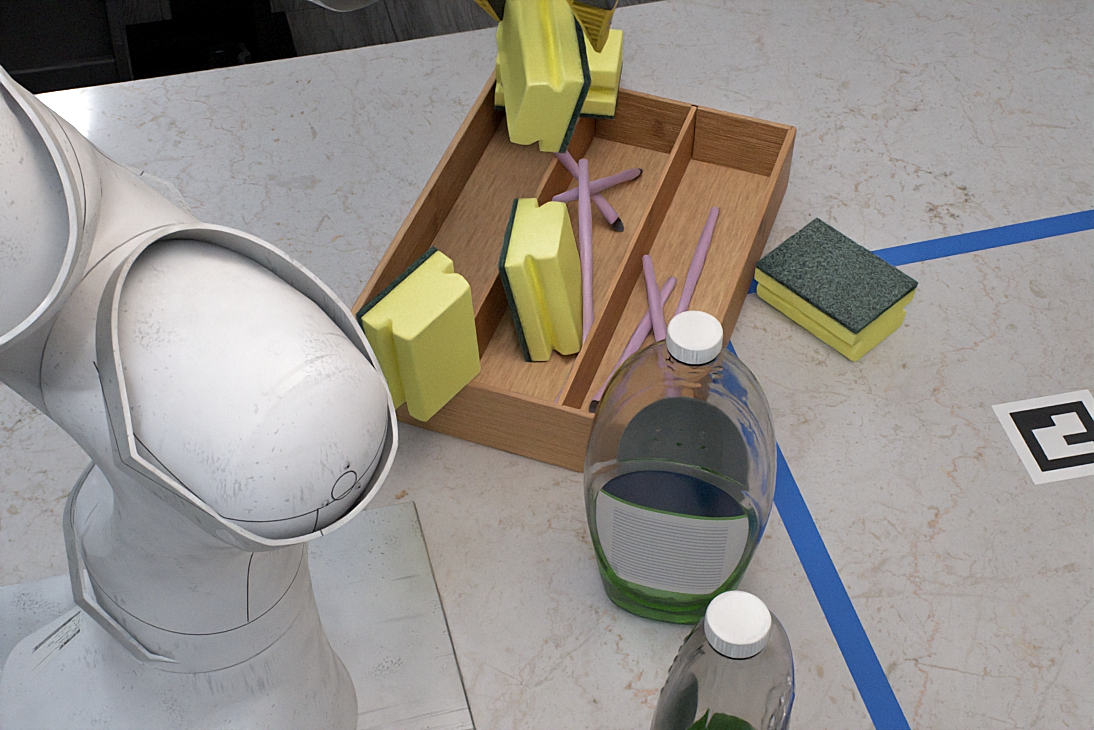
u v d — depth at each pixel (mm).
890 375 1197
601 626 1050
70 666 903
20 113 589
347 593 1054
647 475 941
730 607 771
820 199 1325
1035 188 1335
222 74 1426
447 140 1371
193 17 2609
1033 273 1269
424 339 1026
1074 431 1163
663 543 982
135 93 1407
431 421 1150
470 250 1271
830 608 1061
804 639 1045
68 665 904
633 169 1315
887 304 1188
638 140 1350
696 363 889
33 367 709
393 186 1332
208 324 674
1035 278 1265
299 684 906
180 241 711
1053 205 1321
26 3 1900
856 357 1200
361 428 685
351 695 992
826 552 1090
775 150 1310
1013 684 1026
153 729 879
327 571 1065
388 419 726
